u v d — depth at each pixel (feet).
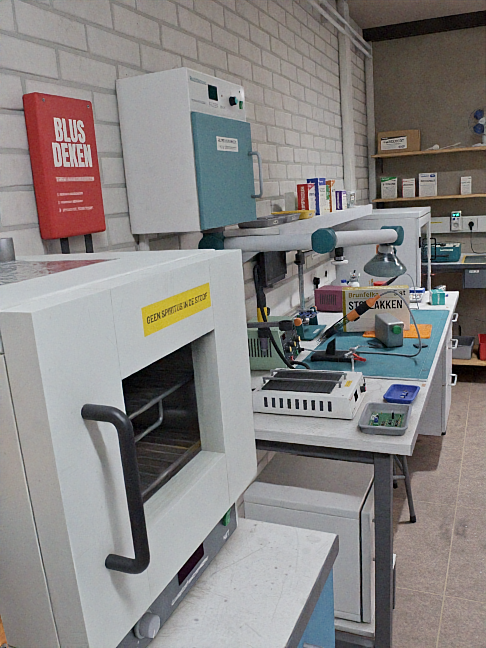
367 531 4.834
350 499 5.019
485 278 11.637
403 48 12.834
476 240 13.203
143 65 4.910
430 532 7.439
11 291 1.746
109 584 1.722
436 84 12.745
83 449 1.602
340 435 4.480
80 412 1.587
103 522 1.692
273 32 7.748
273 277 7.496
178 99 4.342
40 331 1.438
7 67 3.522
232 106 5.032
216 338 2.363
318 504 4.980
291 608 2.372
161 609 2.242
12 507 1.617
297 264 8.064
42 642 1.722
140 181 4.644
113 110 4.543
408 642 5.635
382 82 13.194
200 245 5.323
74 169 3.927
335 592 5.111
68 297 1.588
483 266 11.572
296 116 8.722
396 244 6.168
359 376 5.216
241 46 6.790
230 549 2.812
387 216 10.037
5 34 3.504
